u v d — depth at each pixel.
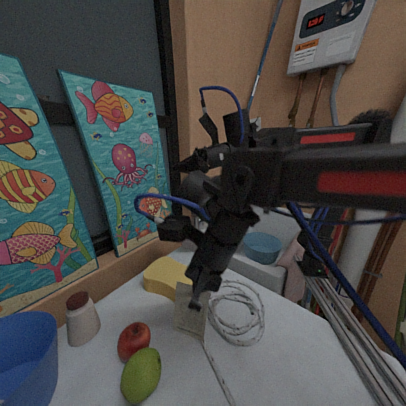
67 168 0.660
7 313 0.579
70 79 0.607
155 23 0.828
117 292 0.616
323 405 0.402
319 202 0.185
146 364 0.384
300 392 0.413
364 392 0.426
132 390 0.371
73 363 0.458
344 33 1.036
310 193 0.186
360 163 0.161
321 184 0.180
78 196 0.701
